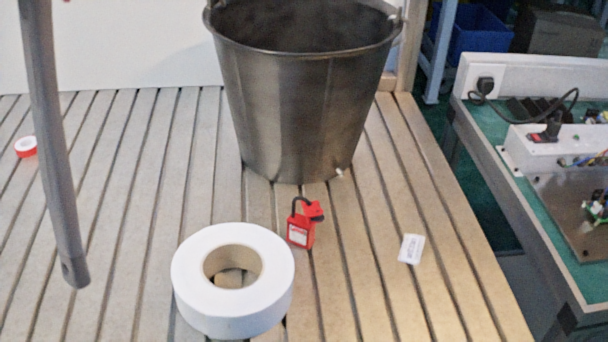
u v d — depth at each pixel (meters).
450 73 2.410
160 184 0.831
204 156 0.878
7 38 0.952
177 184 0.814
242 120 0.770
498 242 1.720
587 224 0.722
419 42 1.016
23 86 1.028
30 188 0.806
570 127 0.871
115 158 0.883
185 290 0.579
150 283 0.649
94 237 0.710
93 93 1.044
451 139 1.082
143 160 0.862
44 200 0.767
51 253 0.679
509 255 1.419
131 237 0.714
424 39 2.723
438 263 0.713
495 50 2.377
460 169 2.054
